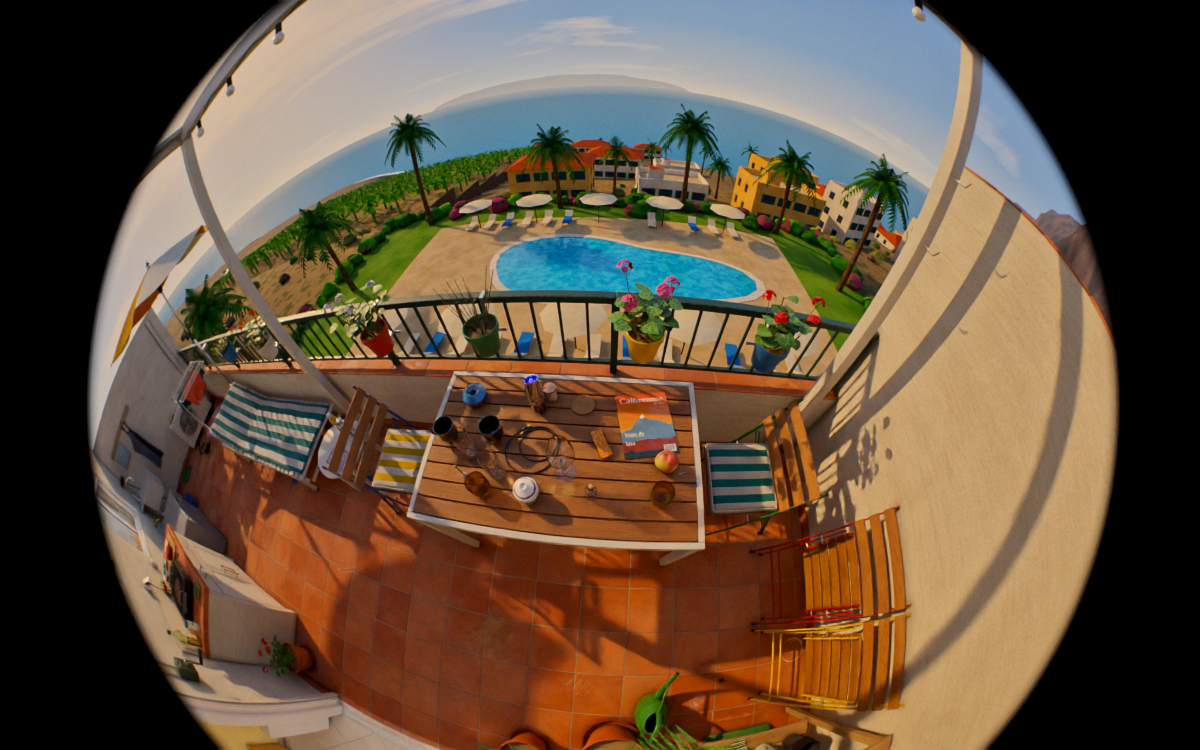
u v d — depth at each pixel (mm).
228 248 602
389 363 1564
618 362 1448
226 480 1613
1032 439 268
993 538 363
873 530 948
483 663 1247
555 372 1509
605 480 1128
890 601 774
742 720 1021
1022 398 320
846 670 734
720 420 1694
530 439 1199
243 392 1656
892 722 383
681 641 1339
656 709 1004
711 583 1512
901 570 749
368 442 1249
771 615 1373
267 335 1262
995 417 443
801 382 1487
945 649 370
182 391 1124
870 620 847
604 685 1210
